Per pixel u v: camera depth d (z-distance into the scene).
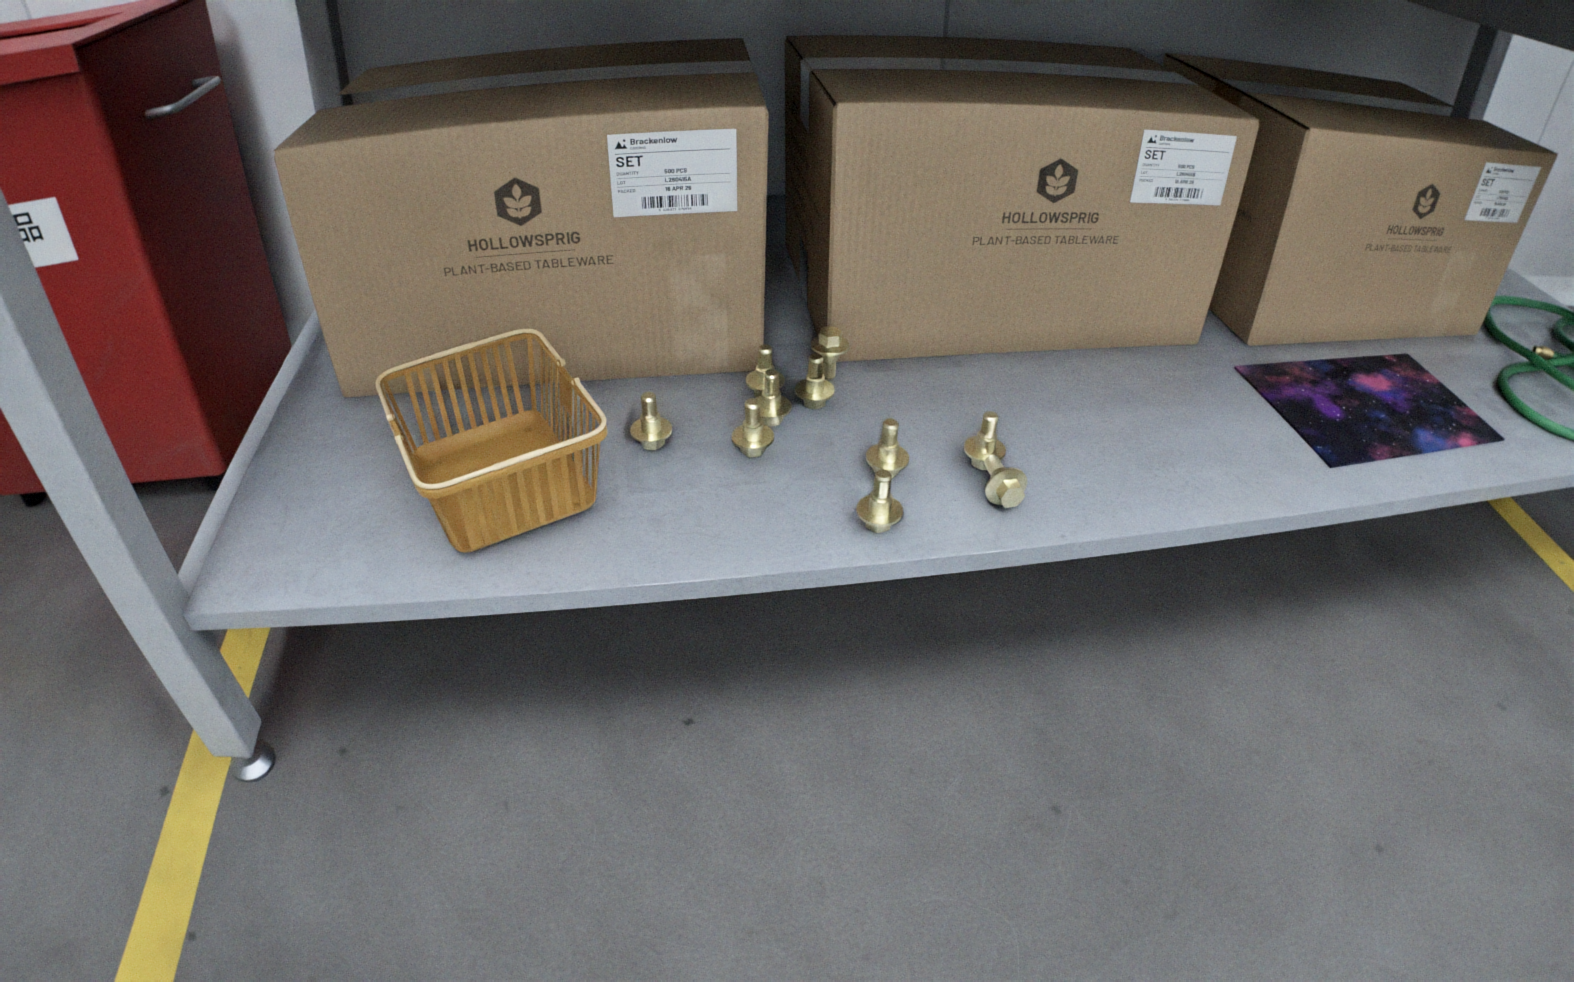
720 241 0.735
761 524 0.659
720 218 0.722
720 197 0.709
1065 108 0.703
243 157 1.040
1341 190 0.776
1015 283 0.806
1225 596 0.858
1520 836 0.613
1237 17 1.112
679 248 0.734
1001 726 0.741
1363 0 1.105
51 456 0.448
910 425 0.758
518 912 0.599
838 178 0.719
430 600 0.591
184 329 0.852
